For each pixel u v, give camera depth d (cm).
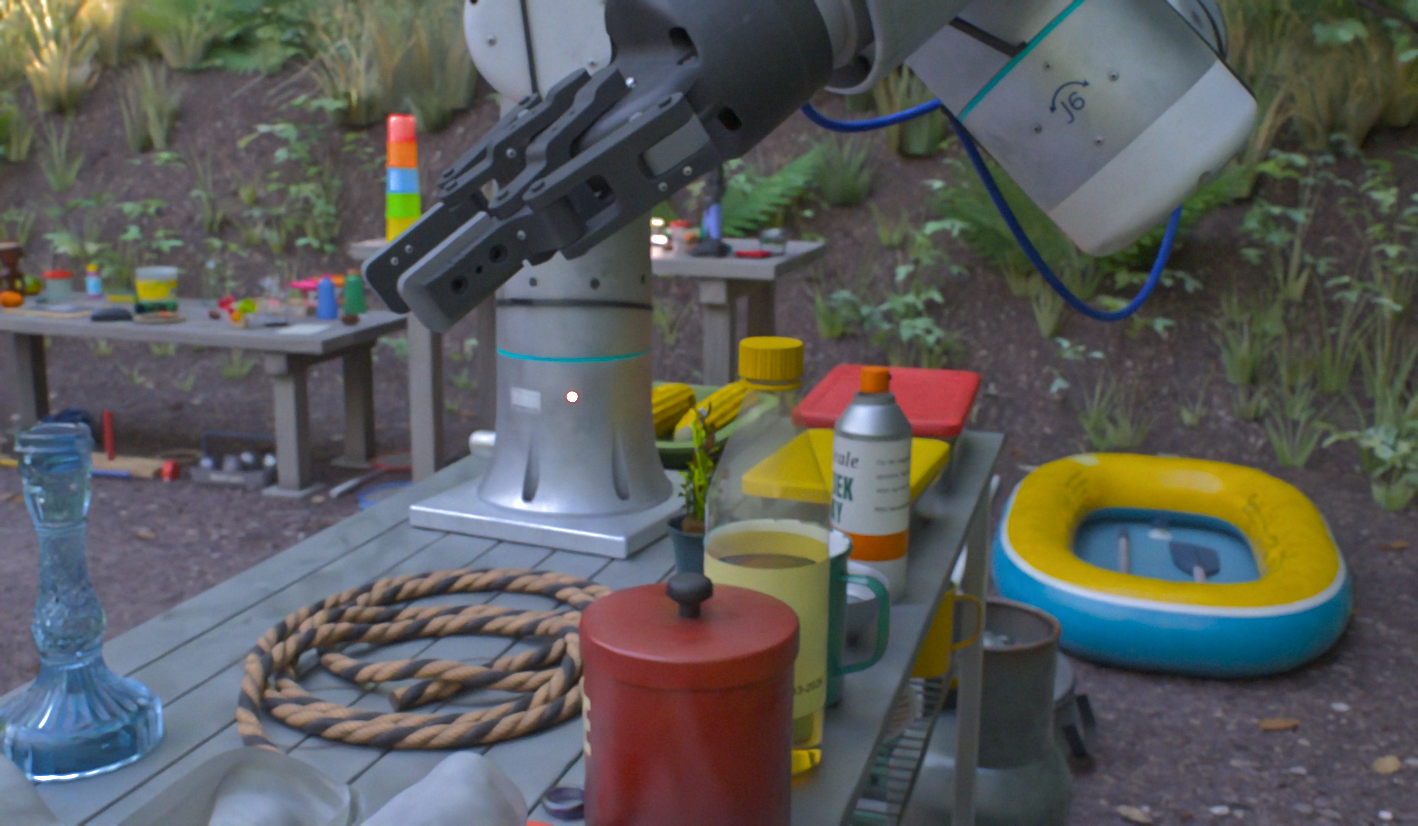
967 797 151.1
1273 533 331.1
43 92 673.5
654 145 43.6
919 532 111.3
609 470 108.8
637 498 109.8
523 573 97.1
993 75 60.6
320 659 83.3
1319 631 284.1
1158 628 280.2
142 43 728.8
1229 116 59.5
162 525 378.1
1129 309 82.6
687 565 94.1
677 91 46.0
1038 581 297.5
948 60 61.6
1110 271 497.7
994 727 165.9
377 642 86.1
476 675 78.1
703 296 360.2
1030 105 60.4
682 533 93.2
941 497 121.4
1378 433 437.0
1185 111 59.0
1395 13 477.0
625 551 103.2
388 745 72.7
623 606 63.1
